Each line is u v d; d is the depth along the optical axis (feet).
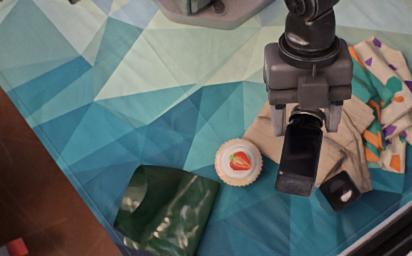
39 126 5.230
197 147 5.218
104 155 5.207
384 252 1.982
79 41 5.308
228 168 5.013
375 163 5.212
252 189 5.184
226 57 5.300
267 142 5.107
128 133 5.228
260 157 5.082
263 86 5.276
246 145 5.069
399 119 5.184
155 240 5.119
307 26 3.859
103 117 5.241
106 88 5.267
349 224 5.158
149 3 5.346
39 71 5.279
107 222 5.149
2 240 7.644
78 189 5.176
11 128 7.790
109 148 5.214
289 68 3.965
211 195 5.125
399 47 5.317
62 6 5.340
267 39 5.319
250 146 5.075
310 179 4.054
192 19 5.217
